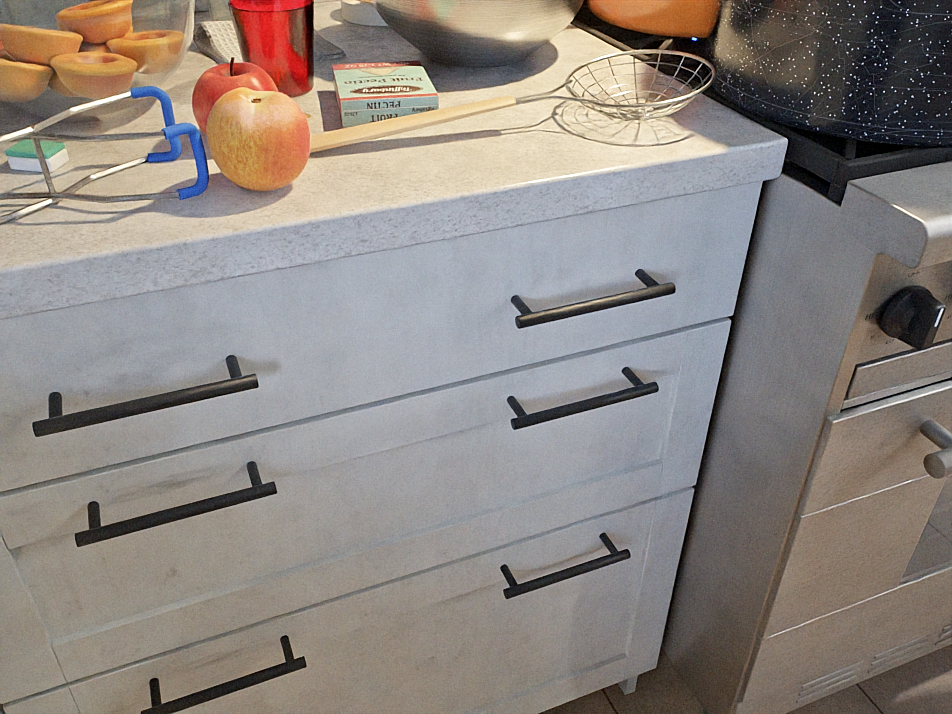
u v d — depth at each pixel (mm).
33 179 669
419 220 656
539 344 802
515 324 777
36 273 566
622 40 1078
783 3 739
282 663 857
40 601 749
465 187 668
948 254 673
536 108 817
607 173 702
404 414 784
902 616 1104
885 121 734
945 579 1092
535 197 686
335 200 646
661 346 869
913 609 1105
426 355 756
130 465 701
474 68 916
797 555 911
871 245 705
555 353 816
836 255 743
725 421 952
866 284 720
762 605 964
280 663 920
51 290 576
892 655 1169
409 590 925
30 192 630
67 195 626
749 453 923
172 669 849
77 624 780
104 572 759
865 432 830
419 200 649
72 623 777
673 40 1018
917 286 739
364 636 951
